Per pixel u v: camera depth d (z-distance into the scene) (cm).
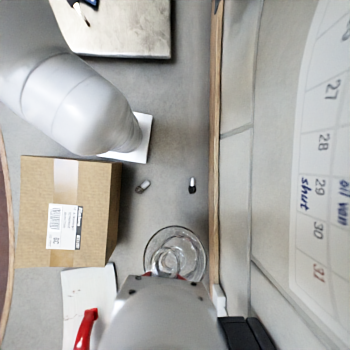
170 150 54.2
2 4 15.5
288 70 23.3
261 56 29.2
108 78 51.2
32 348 57.5
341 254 16.6
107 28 46.1
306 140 19.4
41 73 18.5
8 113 50.9
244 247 36.6
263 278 29.9
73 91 18.9
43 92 18.6
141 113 51.2
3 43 17.1
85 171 42.7
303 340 23.4
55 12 45.4
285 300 25.4
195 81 52.6
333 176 16.7
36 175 42.1
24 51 18.2
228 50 43.3
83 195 43.2
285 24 24.6
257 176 30.7
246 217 35.2
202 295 16.9
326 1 19.3
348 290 16.7
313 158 18.6
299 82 20.4
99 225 44.1
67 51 20.6
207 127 54.1
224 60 46.0
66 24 45.7
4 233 142.6
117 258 56.5
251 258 34.6
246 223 35.3
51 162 42.0
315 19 19.8
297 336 24.1
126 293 15.6
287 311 25.0
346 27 17.1
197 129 54.0
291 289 22.6
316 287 19.3
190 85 52.7
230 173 42.6
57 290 56.4
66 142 20.7
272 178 26.6
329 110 17.1
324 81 17.8
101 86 20.1
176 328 9.3
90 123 19.4
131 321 10.1
